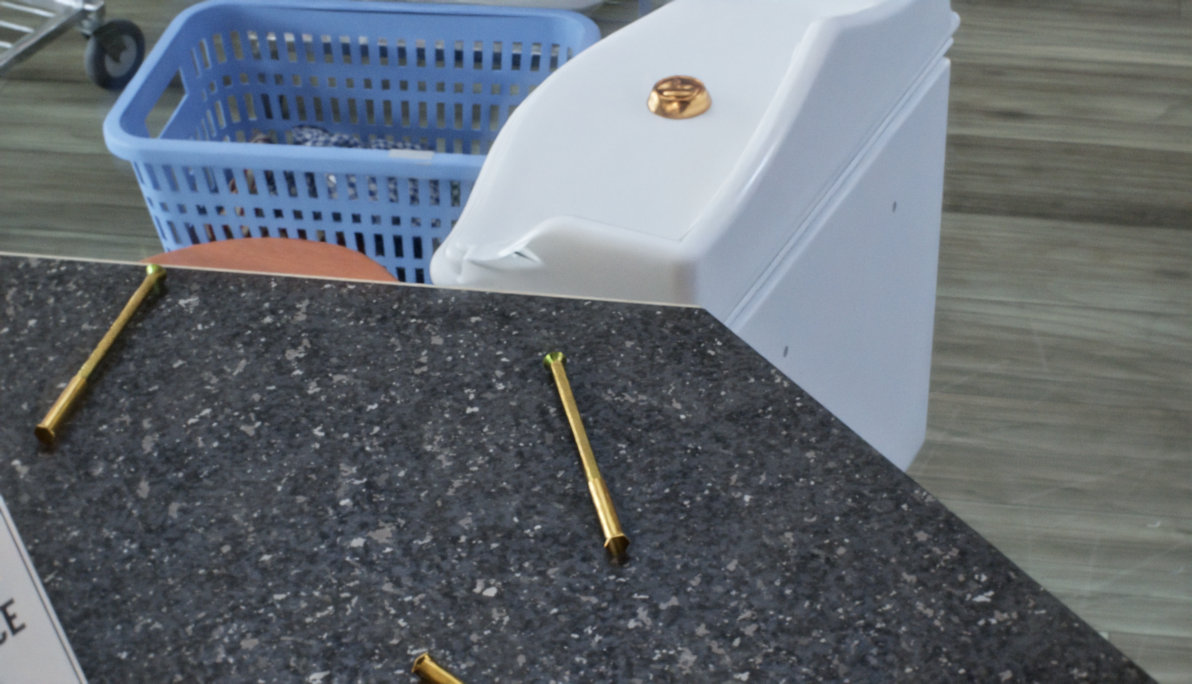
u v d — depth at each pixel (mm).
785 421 1066
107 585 995
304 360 1121
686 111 1516
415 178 2830
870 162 1549
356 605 979
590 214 1432
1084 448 2496
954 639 945
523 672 942
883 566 983
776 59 1575
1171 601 2294
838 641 948
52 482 1054
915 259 1685
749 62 1574
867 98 1520
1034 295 2728
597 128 1513
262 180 2633
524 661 948
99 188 3018
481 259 1397
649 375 1098
